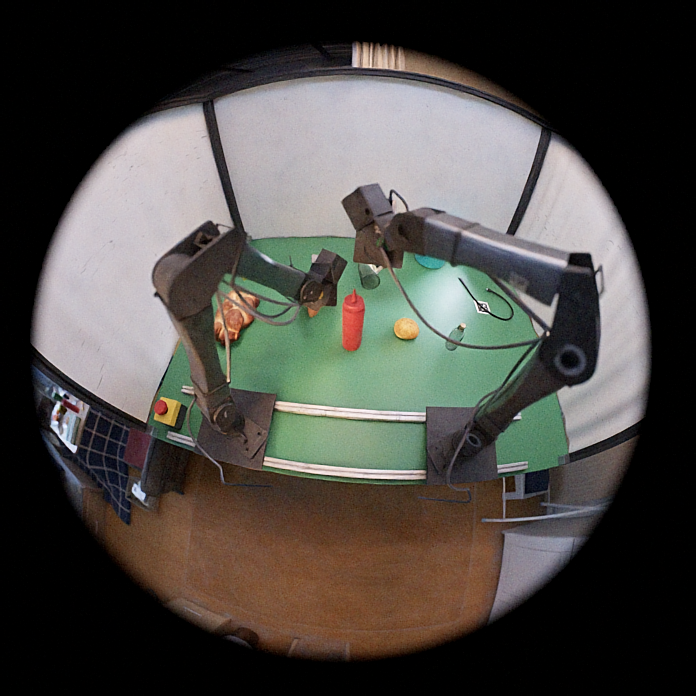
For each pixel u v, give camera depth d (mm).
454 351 639
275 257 902
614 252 275
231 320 630
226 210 821
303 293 433
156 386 574
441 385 582
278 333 682
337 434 522
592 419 371
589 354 133
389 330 682
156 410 462
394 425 530
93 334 334
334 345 656
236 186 764
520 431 494
